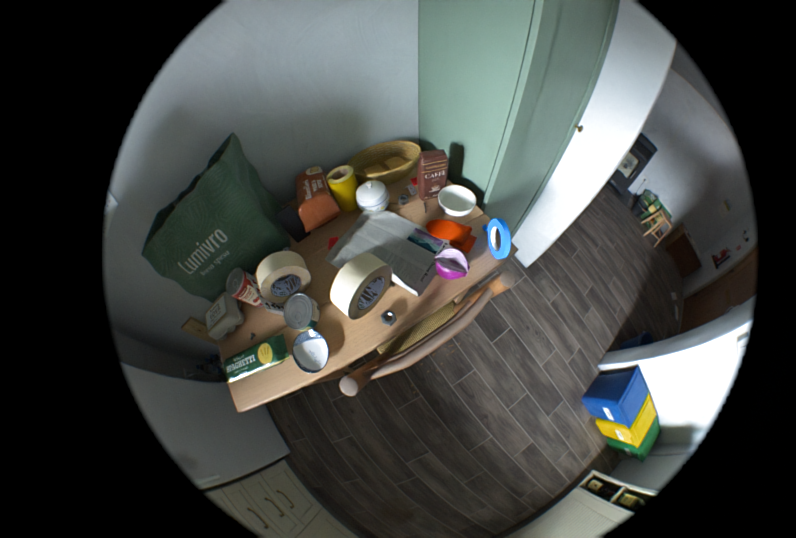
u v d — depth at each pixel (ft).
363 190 1.551
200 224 0.695
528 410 2.762
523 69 0.761
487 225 1.735
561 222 2.821
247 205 0.956
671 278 4.136
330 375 2.564
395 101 1.726
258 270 1.020
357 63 1.133
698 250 3.103
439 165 1.521
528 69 0.736
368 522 1.138
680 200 3.741
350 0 0.488
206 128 0.614
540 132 1.438
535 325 3.643
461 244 1.557
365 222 1.714
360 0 0.526
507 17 0.497
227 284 0.999
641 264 4.446
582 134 1.708
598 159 1.701
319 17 0.523
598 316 3.659
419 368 3.249
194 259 0.740
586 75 0.930
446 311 2.355
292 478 1.305
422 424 2.703
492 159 1.530
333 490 1.608
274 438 1.834
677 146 2.654
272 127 1.148
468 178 1.973
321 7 0.435
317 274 1.457
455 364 3.296
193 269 0.755
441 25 0.853
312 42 0.719
